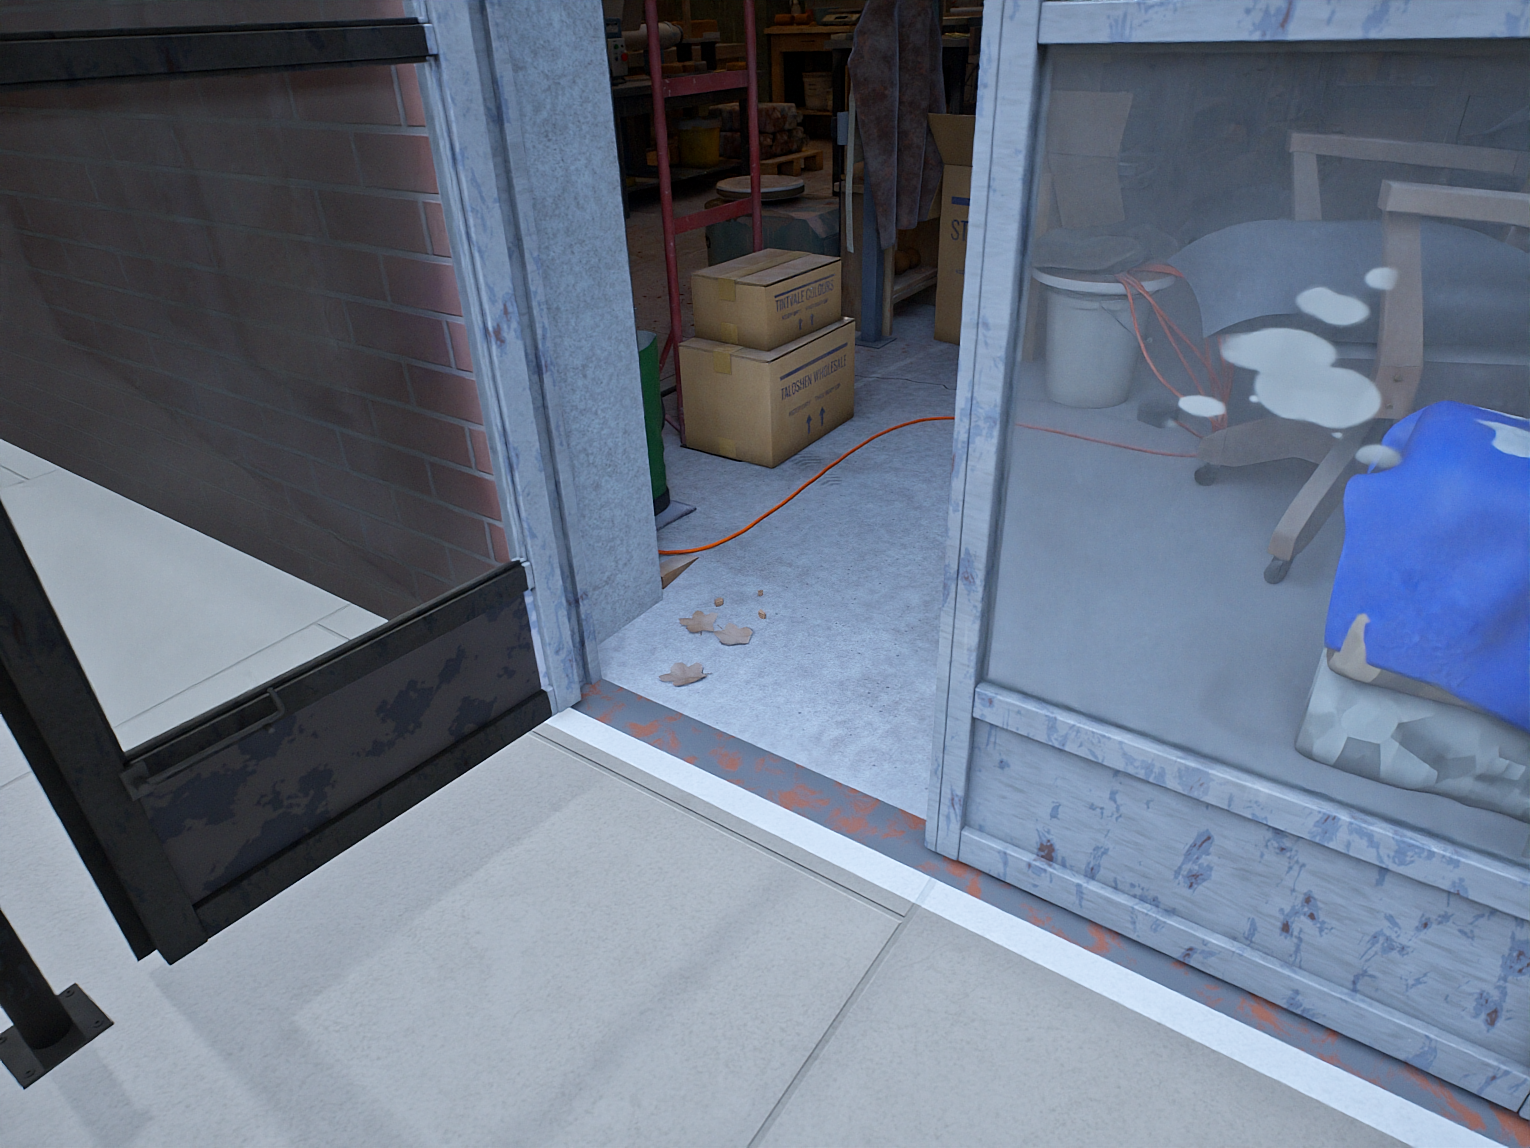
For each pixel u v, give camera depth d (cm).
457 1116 95.0
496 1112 95.2
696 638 165.9
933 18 263.7
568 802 132.4
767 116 588.2
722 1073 97.9
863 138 262.1
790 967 108.5
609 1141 92.4
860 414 253.8
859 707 148.1
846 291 313.9
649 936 112.7
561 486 137.2
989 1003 103.7
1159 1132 91.4
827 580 181.1
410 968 110.0
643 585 171.2
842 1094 95.6
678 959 109.9
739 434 225.8
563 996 106.2
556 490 138.2
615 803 131.9
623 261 145.5
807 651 161.4
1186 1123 92.1
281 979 109.3
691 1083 97.1
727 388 221.7
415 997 106.7
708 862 122.2
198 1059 101.2
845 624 168.1
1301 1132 91.0
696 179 606.2
